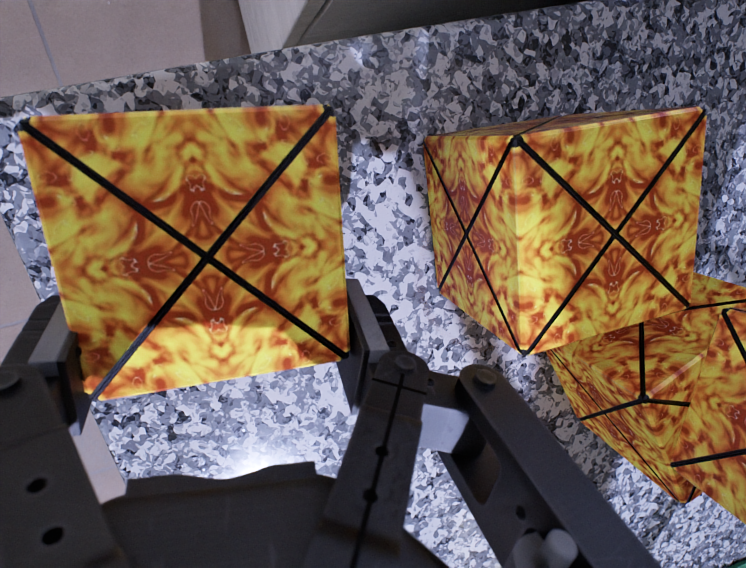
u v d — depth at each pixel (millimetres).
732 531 310
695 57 198
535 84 182
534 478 86
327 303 116
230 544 68
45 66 848
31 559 57
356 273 184
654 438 168
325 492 78
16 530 60
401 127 173
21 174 145
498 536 96
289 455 200
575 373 202
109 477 1106
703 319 171
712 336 159
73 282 99
